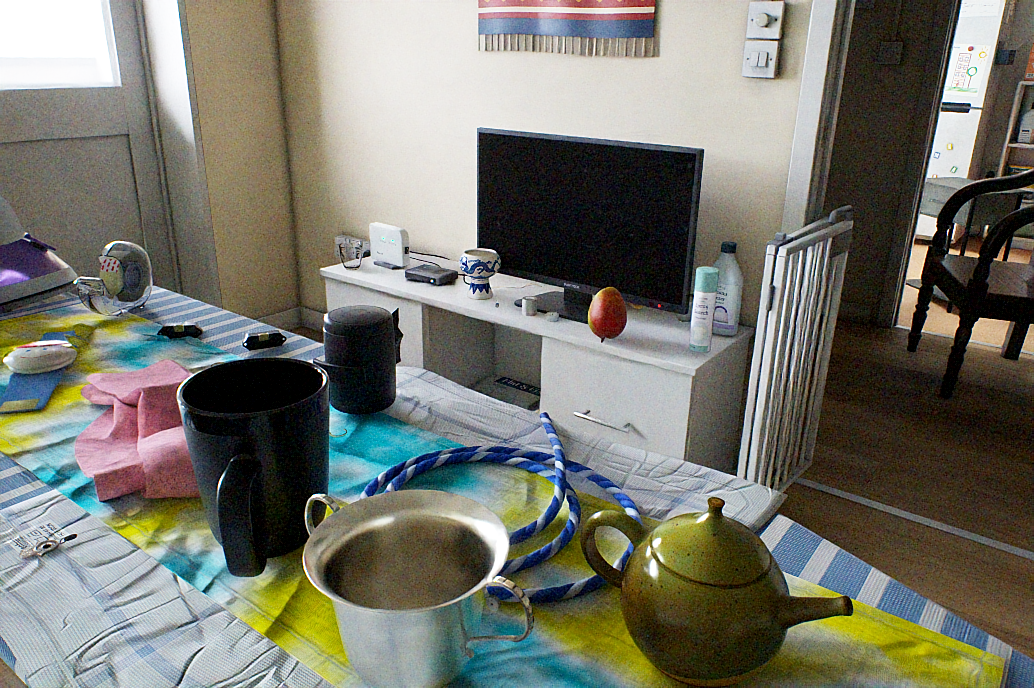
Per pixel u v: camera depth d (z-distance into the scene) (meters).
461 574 0.380
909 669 0.379
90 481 0.524
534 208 2.276
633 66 2.197
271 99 3.094
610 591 0.429
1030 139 4.978
